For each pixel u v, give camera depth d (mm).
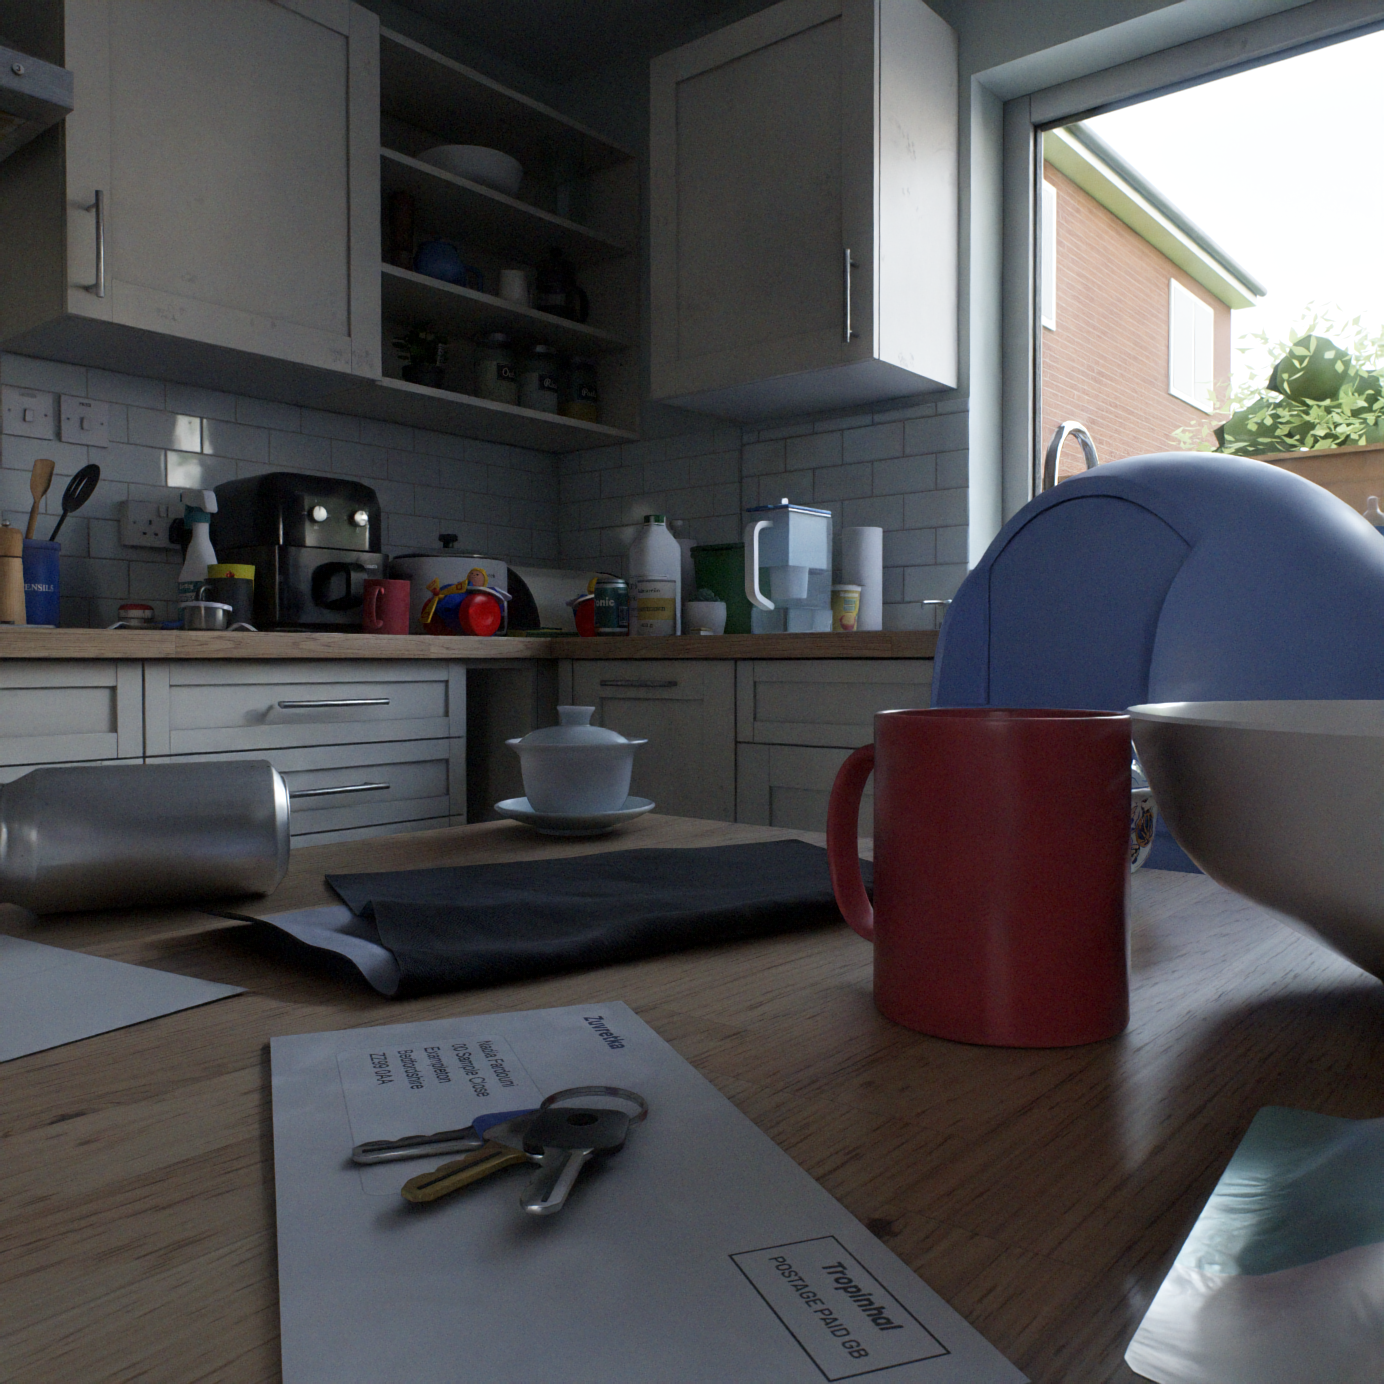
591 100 3060
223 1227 238
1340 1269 159
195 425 2372
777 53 2289
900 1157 271
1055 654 1128
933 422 2438
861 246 2165
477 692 2440
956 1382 184
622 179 2964
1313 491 1023
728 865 642
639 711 2186
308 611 2196
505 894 559
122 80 1943
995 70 2360
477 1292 210
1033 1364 191
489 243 2880
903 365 2233
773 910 482
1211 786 358
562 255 2966
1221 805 356
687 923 460
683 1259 222
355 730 2002
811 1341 195
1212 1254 178
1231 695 928
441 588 2300
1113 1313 206
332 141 2248
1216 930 498
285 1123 287
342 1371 187
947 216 2361
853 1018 376
